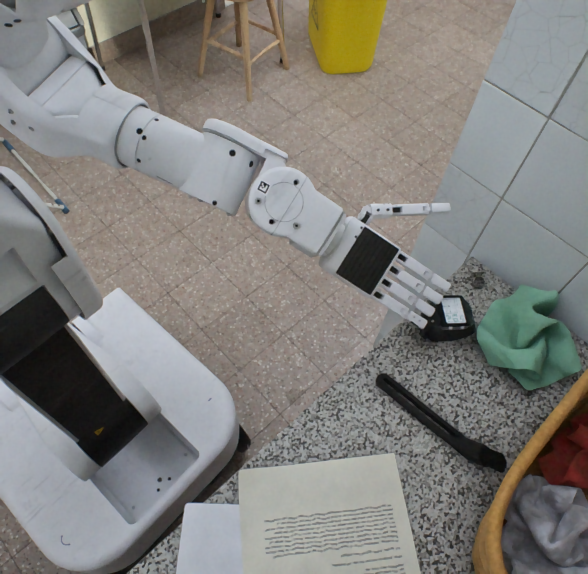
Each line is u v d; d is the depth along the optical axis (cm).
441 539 61.8
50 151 62.9
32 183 204.0
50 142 61.3
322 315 177.6
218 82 242.3
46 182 204.6
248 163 59.6
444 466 66.4
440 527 62.5
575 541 54.6
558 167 65.6
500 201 76.2
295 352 169.7
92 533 105.1
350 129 228.6
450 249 90.8
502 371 73.8
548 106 61.9
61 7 44.5
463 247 88.0
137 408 97.1
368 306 180.3
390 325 123.9
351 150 221.5
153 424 133.4
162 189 205.2
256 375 164.8
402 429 68.7
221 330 172.8
